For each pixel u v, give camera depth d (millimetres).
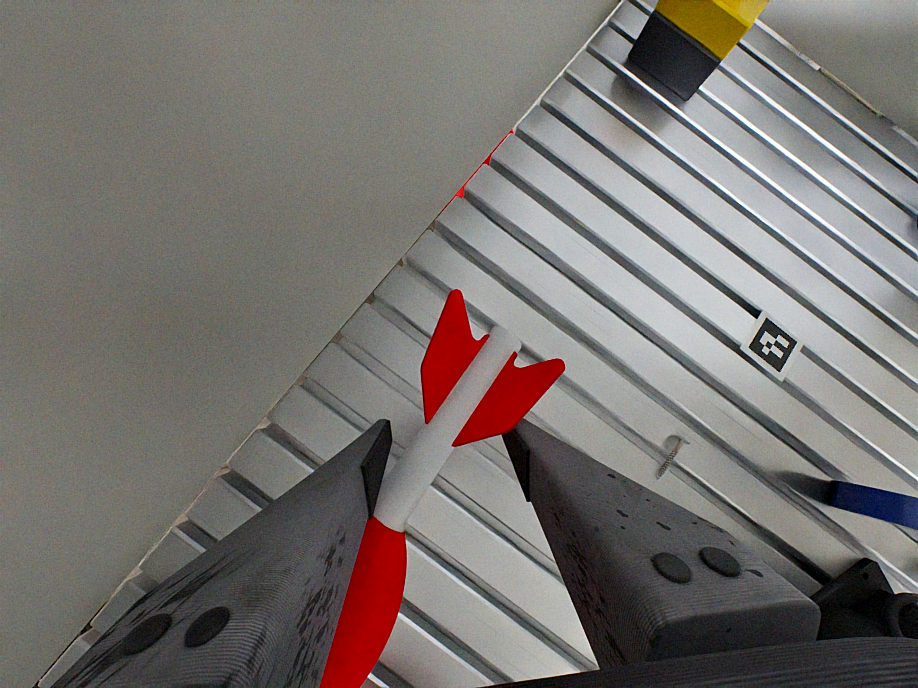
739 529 213
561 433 209
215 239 87
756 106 264
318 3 71
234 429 168
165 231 75
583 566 53
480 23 125
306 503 62
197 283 91
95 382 84
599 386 216
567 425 210
